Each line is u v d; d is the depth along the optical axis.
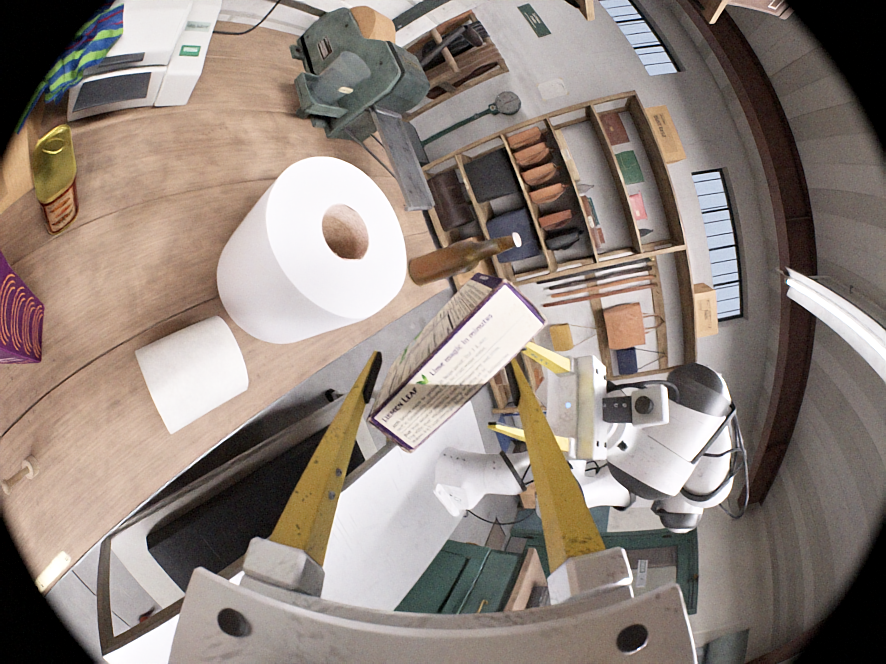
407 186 0.491
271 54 0.338
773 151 0.677
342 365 1.493
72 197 0.086
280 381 0.361
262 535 0.672
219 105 0.272
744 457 0.219
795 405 1.082
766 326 1.589
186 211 0.256
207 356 0.213
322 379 1.372
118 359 0.175
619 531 2.272
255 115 0.335
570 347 2.554
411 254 0.667
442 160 2.077
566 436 0.243
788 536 0.699
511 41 1.644
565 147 1.682
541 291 2.603
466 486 0.709
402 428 0.127
